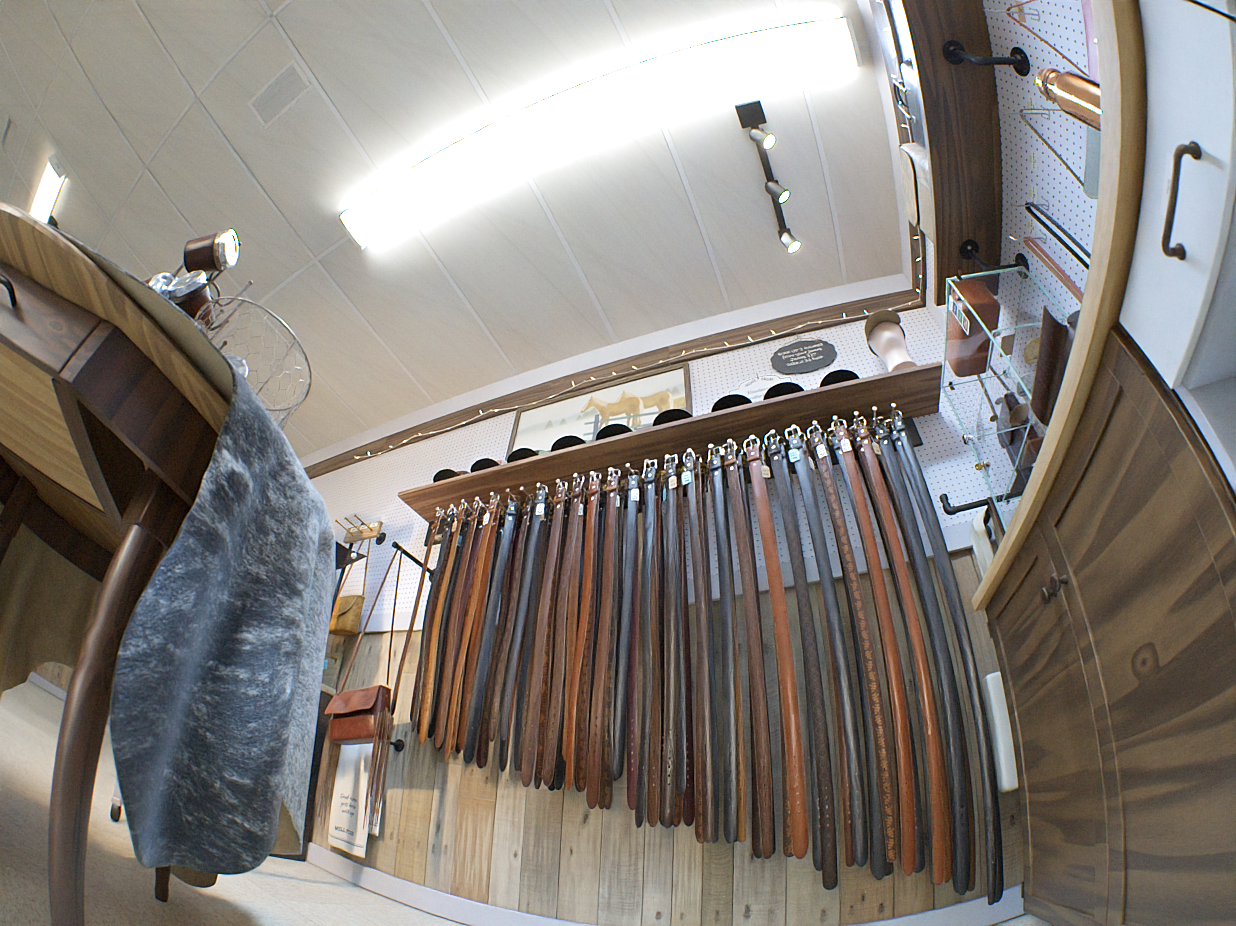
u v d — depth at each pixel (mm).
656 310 2554
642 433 1881
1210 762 180
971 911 724
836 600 1311
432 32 1403
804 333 2228
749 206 2052
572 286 2455
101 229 1776
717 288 2425
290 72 1416
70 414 339
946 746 1012
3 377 293
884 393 1648
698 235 2196
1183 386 279
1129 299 328
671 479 1787
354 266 2318
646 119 1758
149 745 259
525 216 2144
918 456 1635
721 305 2505
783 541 1677
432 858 1395
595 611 1703
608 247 2272
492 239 2239
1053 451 573
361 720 1523
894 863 933
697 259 2301
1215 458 243
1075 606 565
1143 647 369
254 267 2248
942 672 1094
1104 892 289
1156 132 175
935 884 764
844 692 1148
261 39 1240
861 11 1221
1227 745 160
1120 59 156
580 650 1538
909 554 1406
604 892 1170
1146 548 374
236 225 2016
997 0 530
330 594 772
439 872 1353
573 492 1953
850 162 1807
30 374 298
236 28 1147
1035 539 713
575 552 1845
